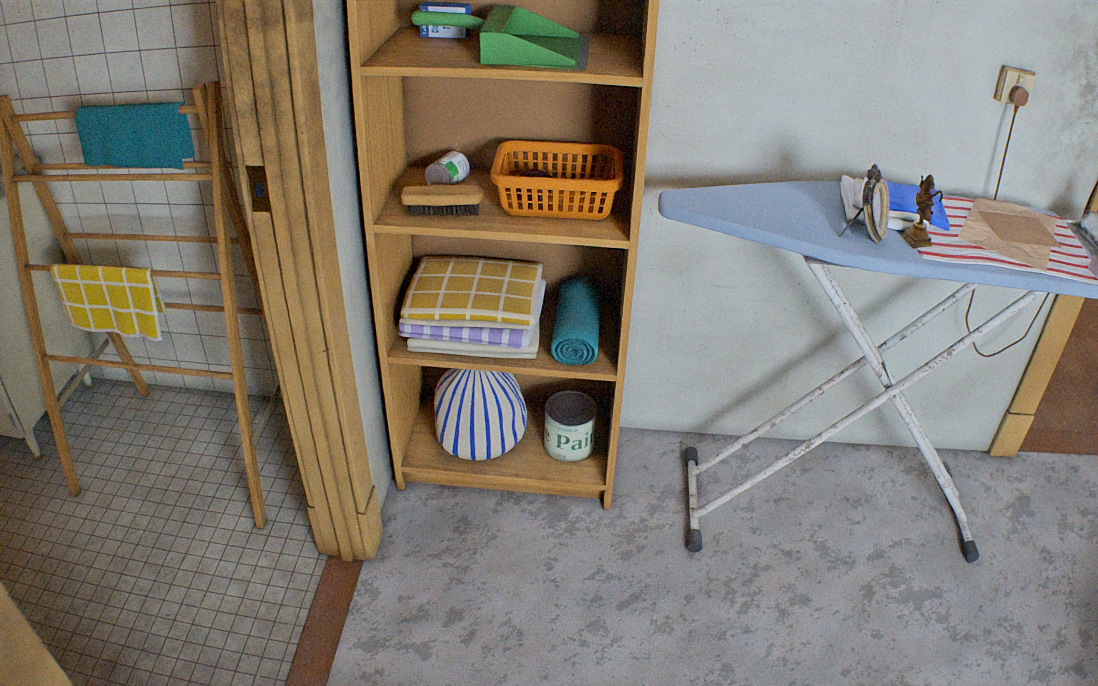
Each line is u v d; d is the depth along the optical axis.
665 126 1.793
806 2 1.584
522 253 1.996
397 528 2.013
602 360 1.867
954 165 1.762
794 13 1.602
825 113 1.730
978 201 1.684
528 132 1.803
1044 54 1.565
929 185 1.428
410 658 1.713
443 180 1.749
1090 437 2.323
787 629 1.794
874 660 1.716
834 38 1.624
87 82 1.806
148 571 1.843
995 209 1.660
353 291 1.695
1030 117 1.661
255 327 2.236
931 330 2.045
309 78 1.260
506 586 1.885
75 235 1.854
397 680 1.666
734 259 1.982
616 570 1.932
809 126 1.754
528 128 1.798
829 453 2.269
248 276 2.132
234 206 1.739
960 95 1.658
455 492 2.120
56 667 0.670
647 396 2.267
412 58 1.481
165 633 1.706
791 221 1.550
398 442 2.026
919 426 1.946
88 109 1.553
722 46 1.666
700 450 2.272
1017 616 1.791
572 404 2.088
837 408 2.233
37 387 2.054
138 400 2.351
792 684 1.674
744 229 1.527
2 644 0.588
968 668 1.681
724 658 1.733
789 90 1.709
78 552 1.865
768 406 2.250
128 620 1.721
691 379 2.217
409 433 2.145
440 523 2.033
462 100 1.769
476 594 1.863
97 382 2.410
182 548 1.912
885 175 1.802
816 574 1.923
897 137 1.741
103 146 1.598
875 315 2.036
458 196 1.653
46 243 2.044
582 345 1.813
